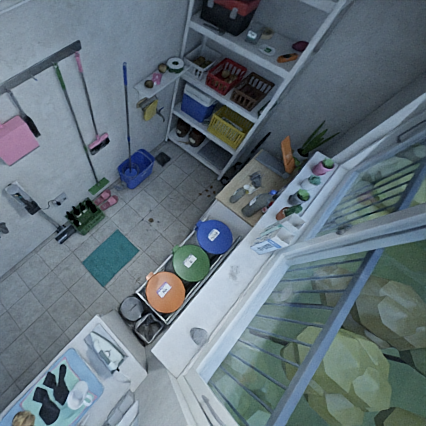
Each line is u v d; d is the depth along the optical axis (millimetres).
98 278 2074
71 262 2141
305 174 1328
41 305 1992
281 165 1579
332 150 1520
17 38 893
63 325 1930
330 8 1020
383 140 1102
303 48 1348
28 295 2024
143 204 2384
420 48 1108
